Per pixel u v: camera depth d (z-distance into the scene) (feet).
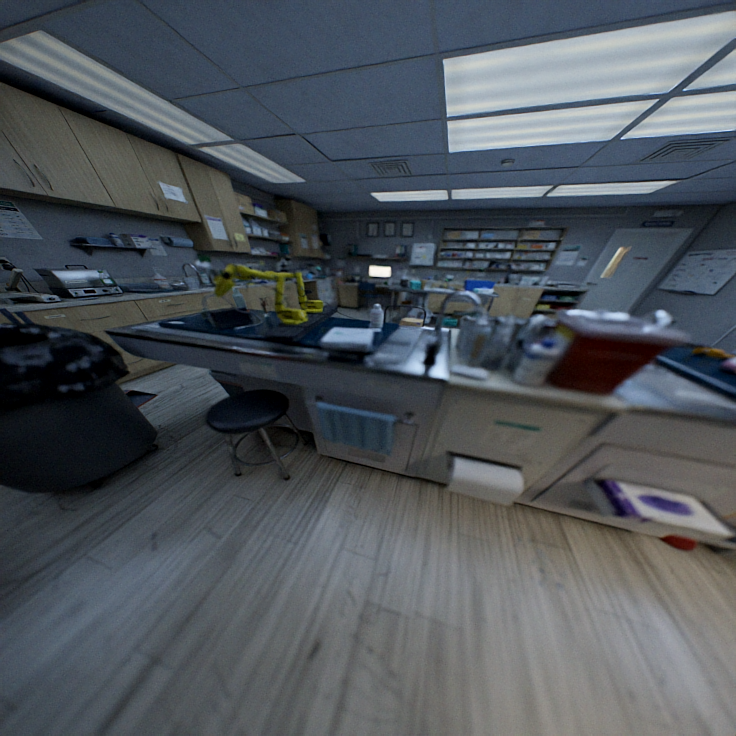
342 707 1.879
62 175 5.228
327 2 3.058
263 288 10.455
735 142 5.969
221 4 3.124
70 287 5.445
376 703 1.901
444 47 3.632
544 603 2.500
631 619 2.406
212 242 8.721
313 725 1.802
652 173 8.061
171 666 2.041
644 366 1.746
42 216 5.696
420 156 7.370
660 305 13.129
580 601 2.525
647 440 2.051
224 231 9.055
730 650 2.229
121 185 6.134
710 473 2.114
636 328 1.690
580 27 3.265
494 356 2.332
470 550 2.945
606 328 1.649
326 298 16.139
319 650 2.150
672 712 1.904
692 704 1.943
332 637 2.227
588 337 1.748
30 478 2.909
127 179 6.214
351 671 2.046
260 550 2.875
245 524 3.151
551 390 2.069
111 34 3.601
